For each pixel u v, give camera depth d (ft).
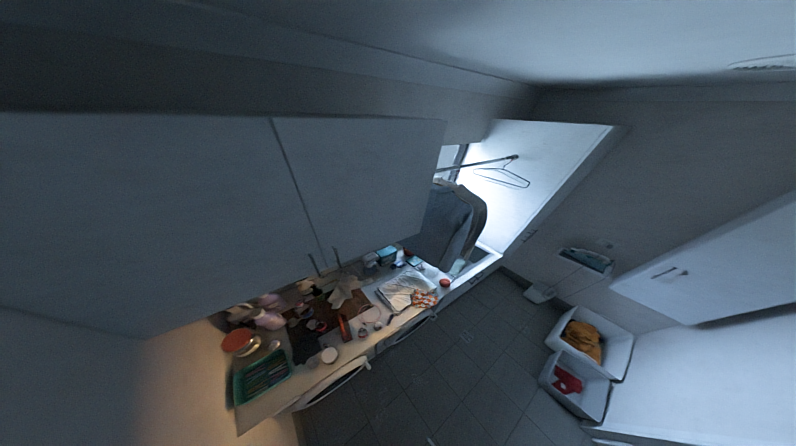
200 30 1.428
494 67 2.572
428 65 2.475
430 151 2.301
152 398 1.634
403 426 4.035
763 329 3.240
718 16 1.122
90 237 1.134
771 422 2.351
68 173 0.941
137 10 1.232
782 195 2.999
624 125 3.579
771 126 2.865
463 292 6.534
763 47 1.525
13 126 0.789
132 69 1.409
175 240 1.396
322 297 3.759
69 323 1.377
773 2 0.974
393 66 2.332
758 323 3.372
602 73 2.621
